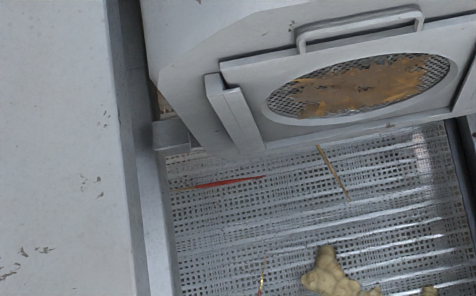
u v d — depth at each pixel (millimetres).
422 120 710
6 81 548
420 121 782
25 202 521
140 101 812
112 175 527
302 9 466
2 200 522
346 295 1148
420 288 1178
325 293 1152
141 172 789
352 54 525
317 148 1242
